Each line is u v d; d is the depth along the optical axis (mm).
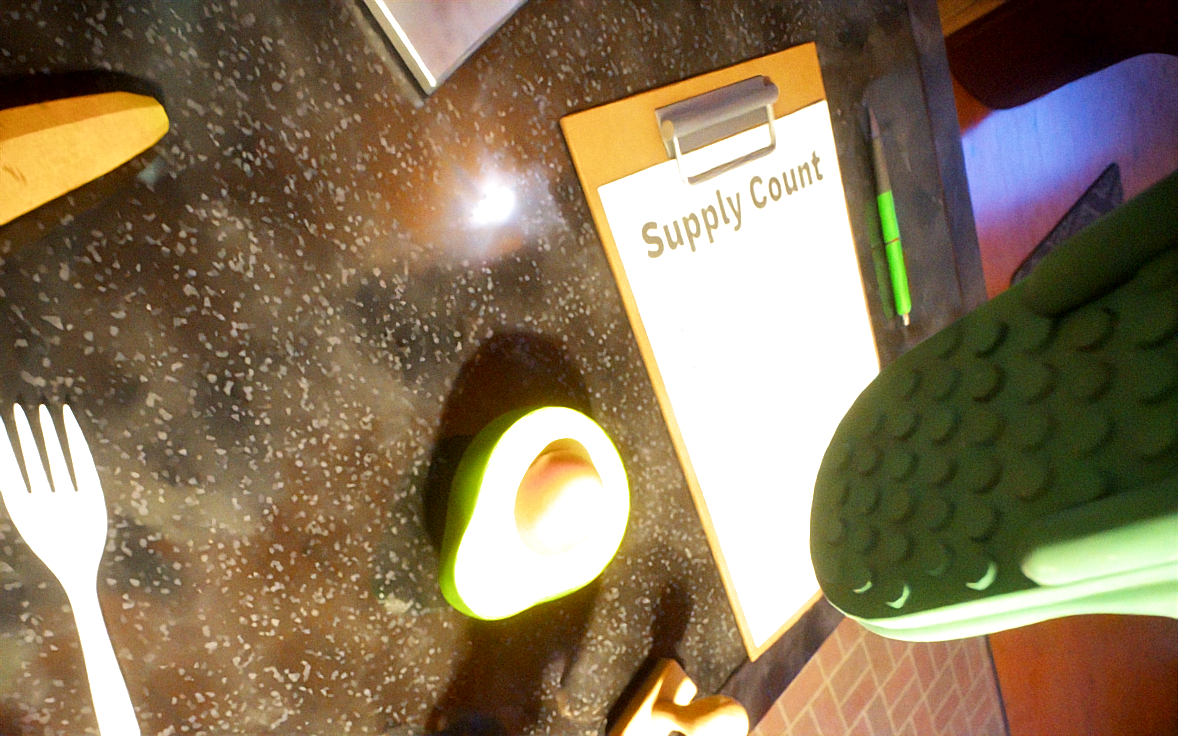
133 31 236
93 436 243
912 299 548
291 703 296
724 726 359
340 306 288
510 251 332
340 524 299
